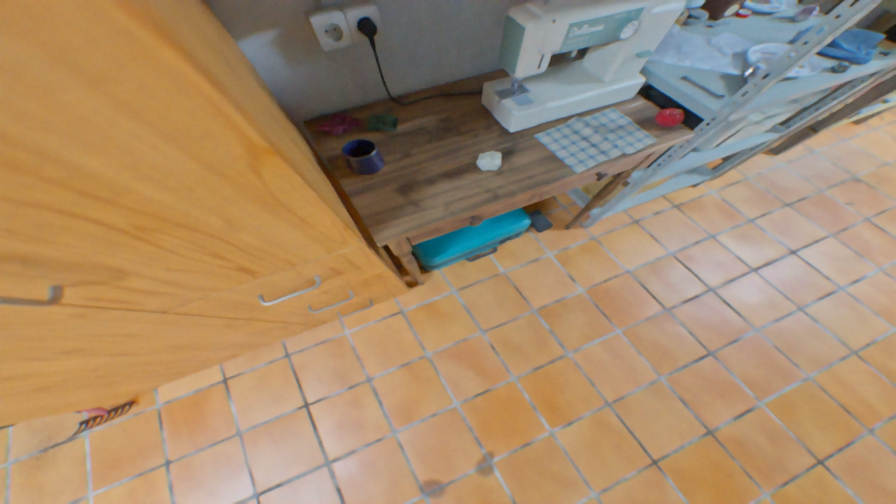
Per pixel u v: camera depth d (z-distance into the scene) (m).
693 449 1.058
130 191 0.279
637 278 1.357
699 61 0.838
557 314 1.285
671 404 1.123
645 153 0.750
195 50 0.226
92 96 0.199
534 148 0.747
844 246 1.419
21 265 0.312
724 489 1.006
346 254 0.617
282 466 1.049
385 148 0.753
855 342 1.218
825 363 1.183
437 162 0.729
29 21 0.158
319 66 0.707
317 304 0.887
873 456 1.043
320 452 1.067
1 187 0.231
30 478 1.042
